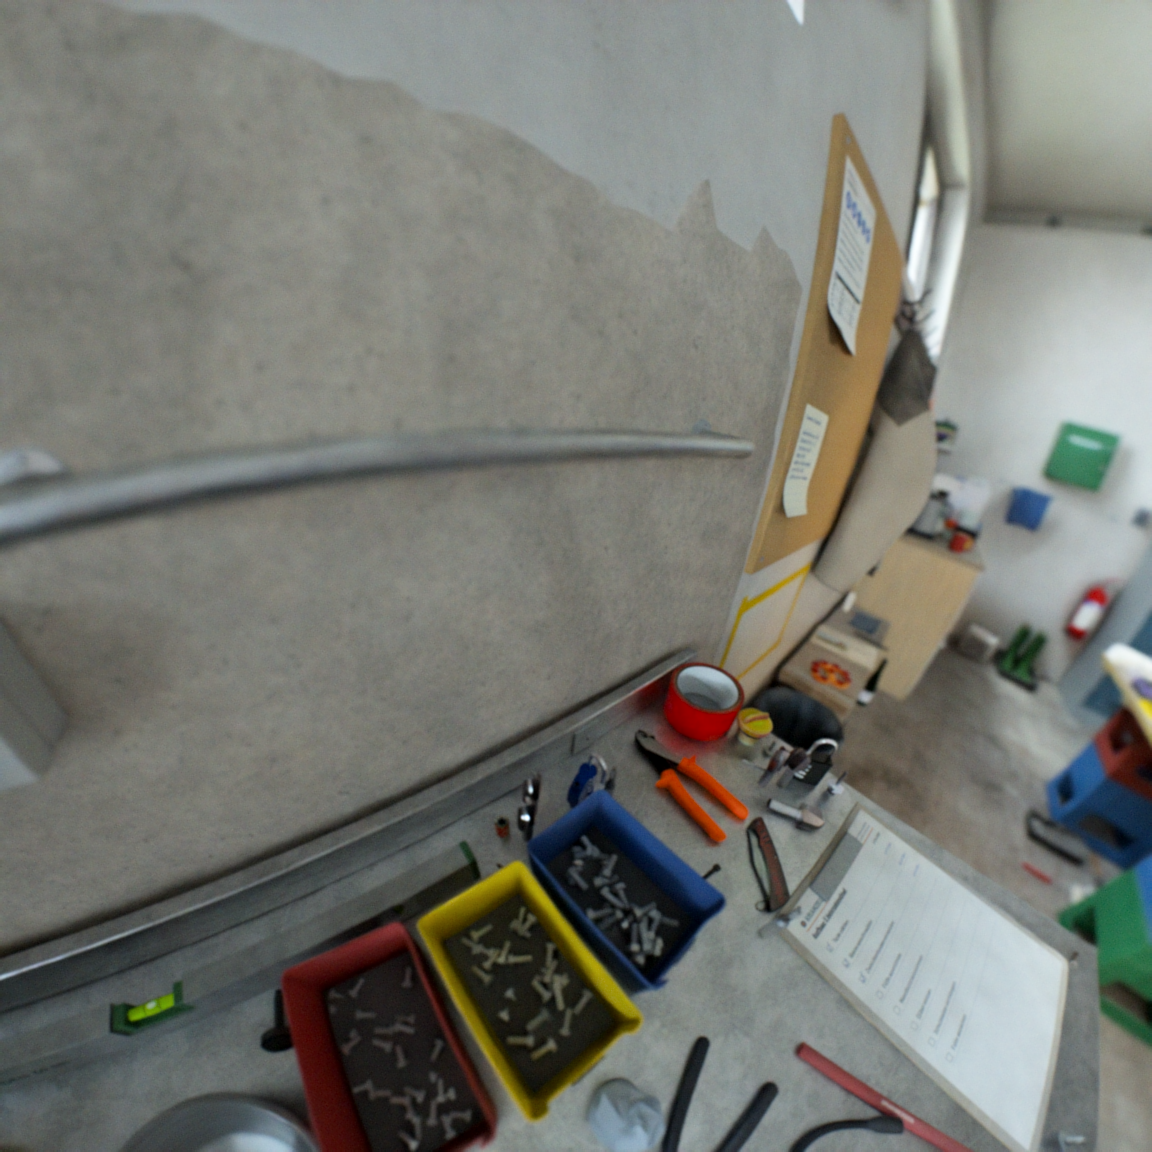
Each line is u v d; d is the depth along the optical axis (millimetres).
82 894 153
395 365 199
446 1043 182
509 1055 182
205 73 71
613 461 350
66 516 80
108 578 138
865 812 386
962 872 299
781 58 232
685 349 345
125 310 102
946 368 2047
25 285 69
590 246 236
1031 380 1637
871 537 879
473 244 190
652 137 216
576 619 416
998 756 1338
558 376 273
